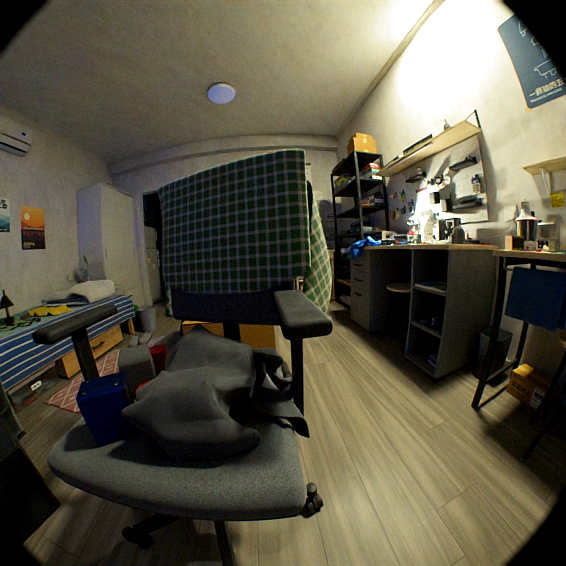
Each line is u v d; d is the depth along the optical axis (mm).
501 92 473
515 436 374
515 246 445
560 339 269
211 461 233
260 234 517
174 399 243
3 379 484
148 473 196
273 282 514
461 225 1088
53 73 699
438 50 735
